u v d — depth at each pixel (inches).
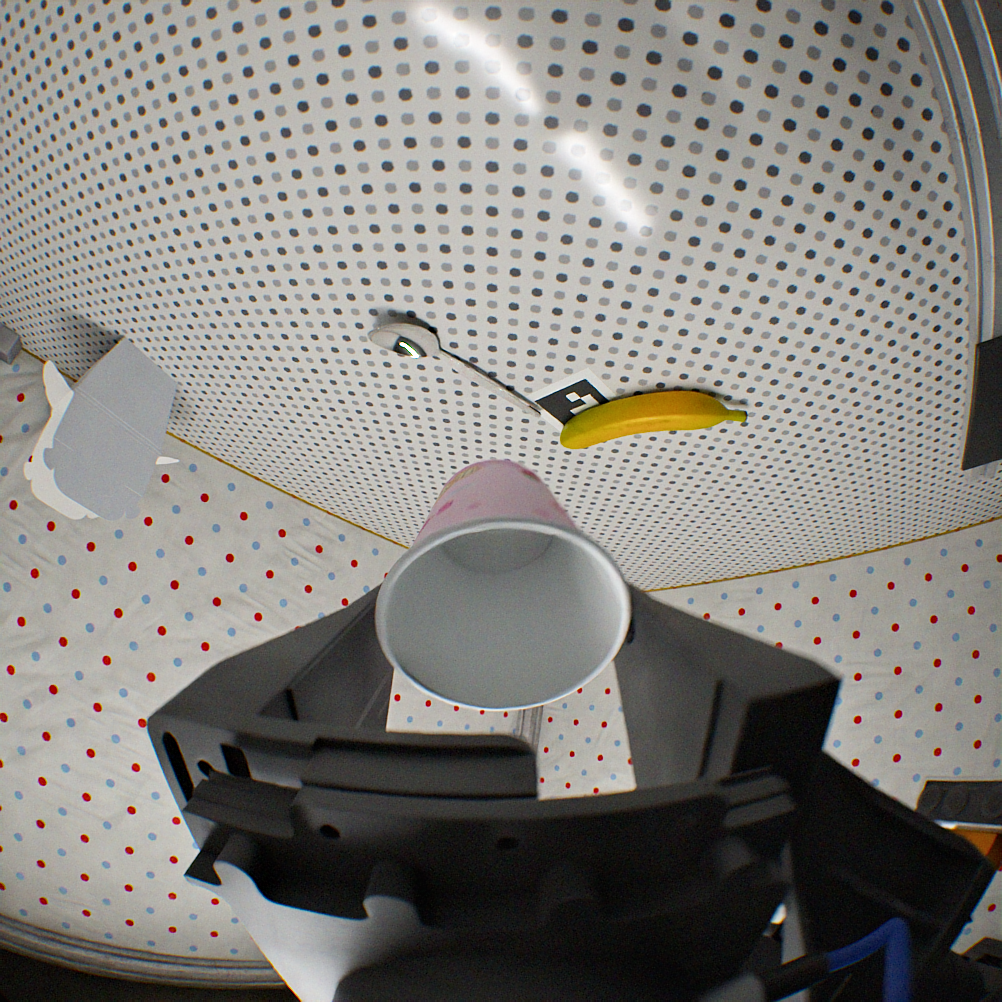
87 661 16.10
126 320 14.06
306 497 28.09
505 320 13.35
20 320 13.44
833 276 9.42
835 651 23.28
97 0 2.99
